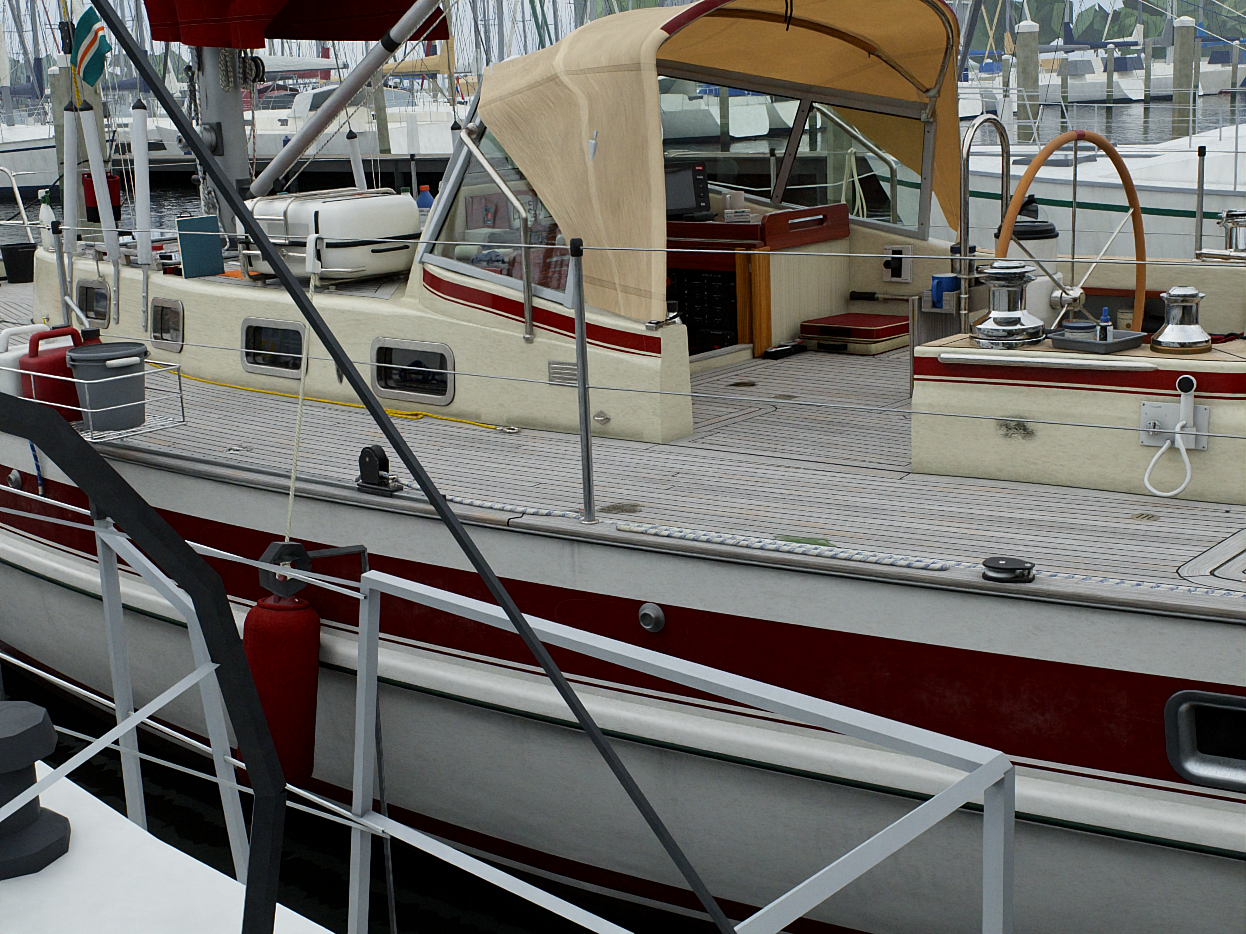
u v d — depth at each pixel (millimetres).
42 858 1903
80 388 4337
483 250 5216
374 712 1952
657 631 3551
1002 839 1298
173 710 4909
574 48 4637
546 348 4673
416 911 4158
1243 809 2981
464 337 4871
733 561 3390
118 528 4723
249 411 5208
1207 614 2927
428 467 4334
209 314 5769
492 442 4602
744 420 4746
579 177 4531
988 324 3923
